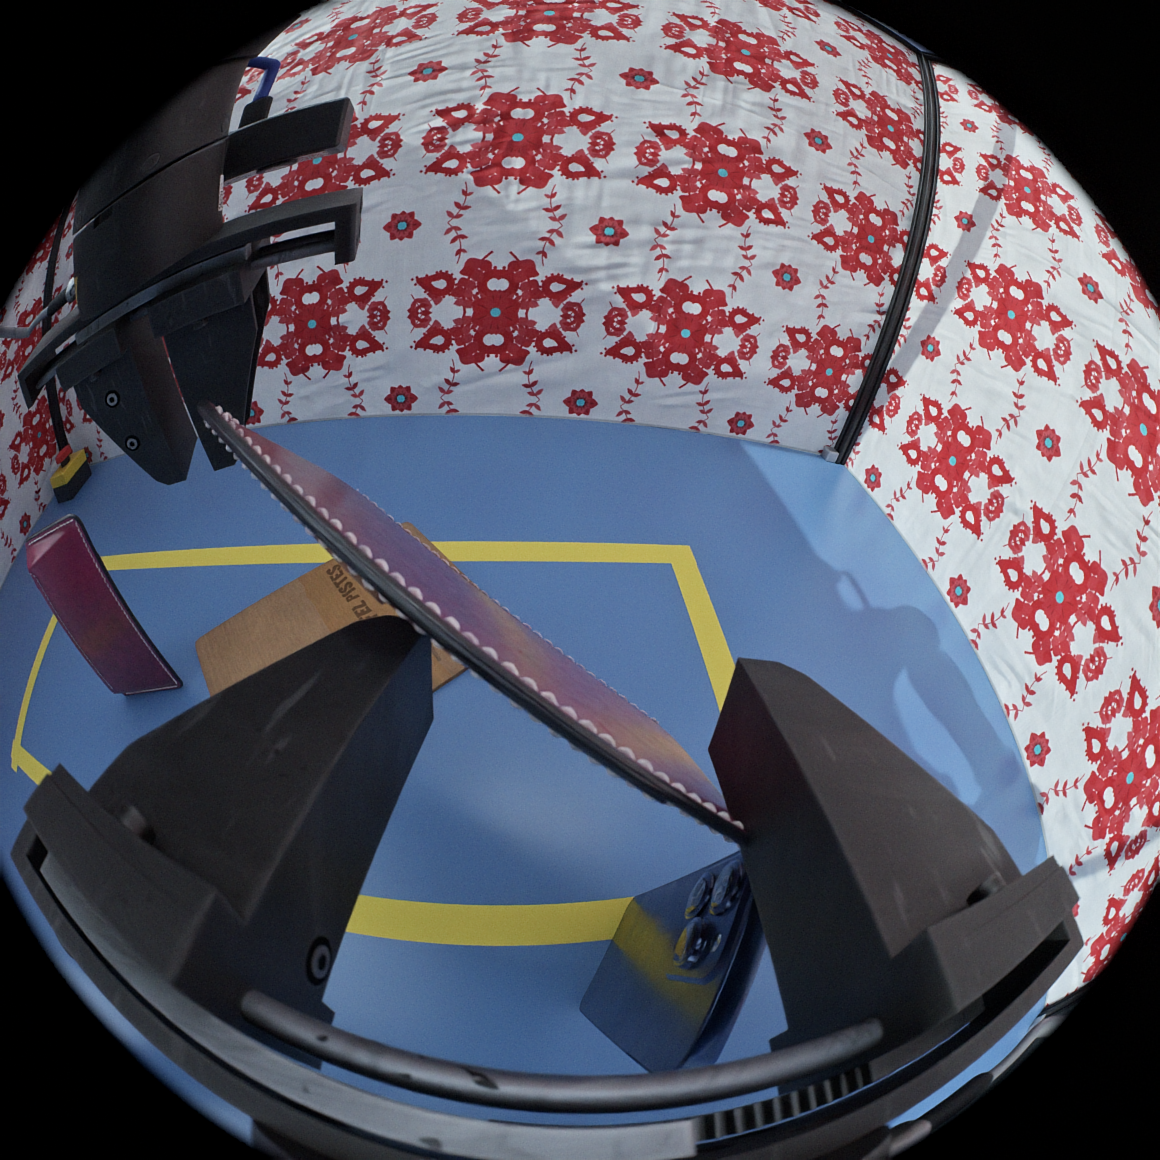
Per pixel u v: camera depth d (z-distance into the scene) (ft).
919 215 0.946
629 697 0.945
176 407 0.367
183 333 0.257
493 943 0.572
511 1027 0.464
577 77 0.690
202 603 0.911
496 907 0.619
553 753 0.836
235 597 0.947
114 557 0.932
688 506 1.456
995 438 1.039
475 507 1.301
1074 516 0.718
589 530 1.297
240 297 0.255
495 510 1.303
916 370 1.380
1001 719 0.999
